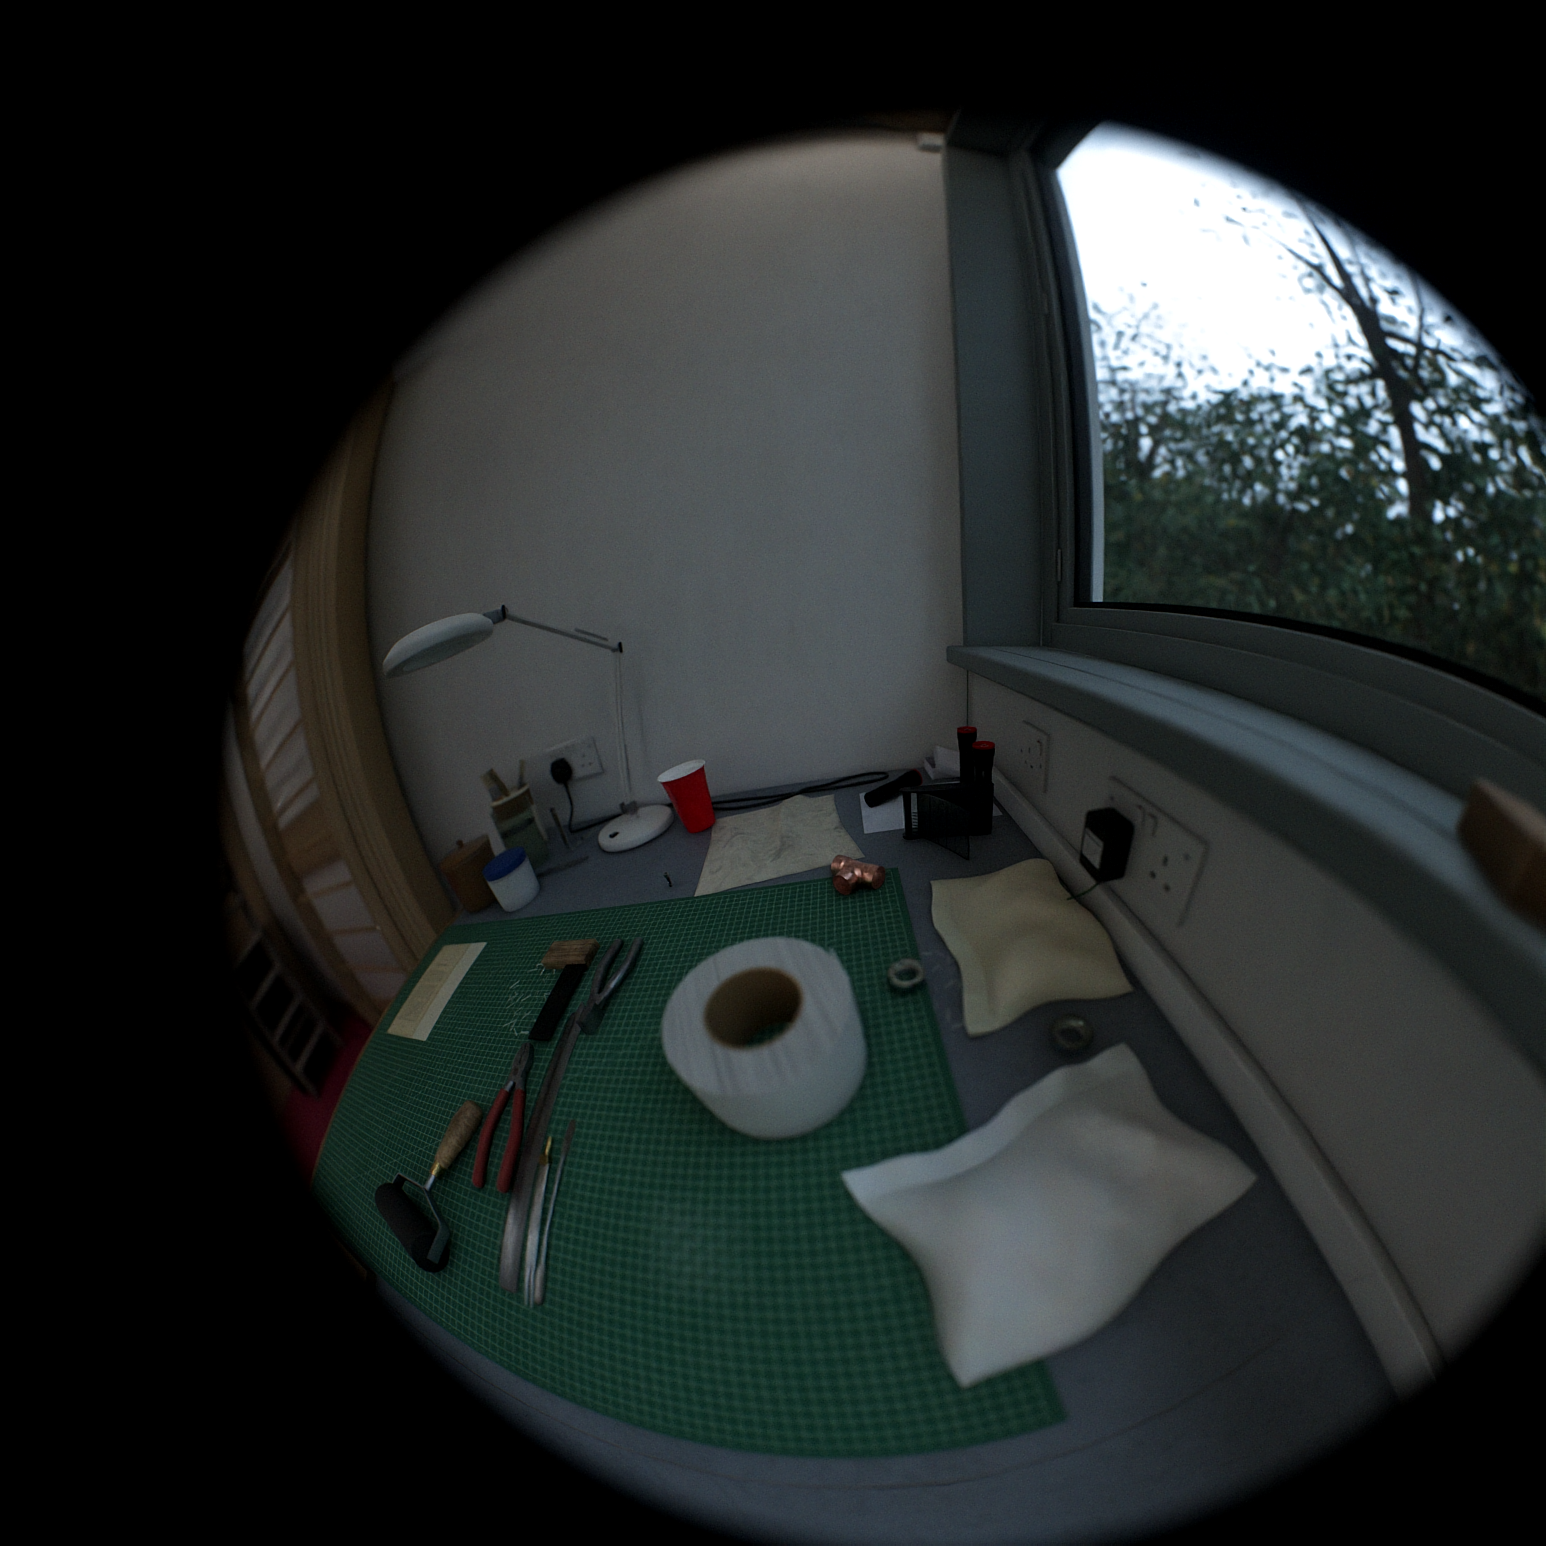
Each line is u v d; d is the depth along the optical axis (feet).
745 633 2.315
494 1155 0.532
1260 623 1.051
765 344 1.288
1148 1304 0.449
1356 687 0.722
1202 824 0.989
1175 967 1.121
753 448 1.711
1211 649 1.222
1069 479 1.783
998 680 1.743
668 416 1.399
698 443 1.581
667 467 1.602
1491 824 0.251
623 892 1.752
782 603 2.285
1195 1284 0.458
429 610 1.276
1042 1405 0.282
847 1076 0.919
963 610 2.366
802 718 2.687
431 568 1.119
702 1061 0.775
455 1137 0.467
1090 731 1.477
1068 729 1.639
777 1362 0.350
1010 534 2.120
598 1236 0.485
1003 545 2.149
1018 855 1.975
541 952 1.317
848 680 2.639
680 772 2.276
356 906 1.764
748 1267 0.536
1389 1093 0.418
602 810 2.573
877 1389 0.326
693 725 2.504
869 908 1.648
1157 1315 0.420
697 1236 0.573
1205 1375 0.253
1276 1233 0.493
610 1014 1.107
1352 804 0.437
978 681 2.685
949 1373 0.365
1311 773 0.540
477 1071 0.743
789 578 2.217
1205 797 0.964
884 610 2.464
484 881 1.536
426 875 1.929
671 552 1.911
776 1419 0.223
